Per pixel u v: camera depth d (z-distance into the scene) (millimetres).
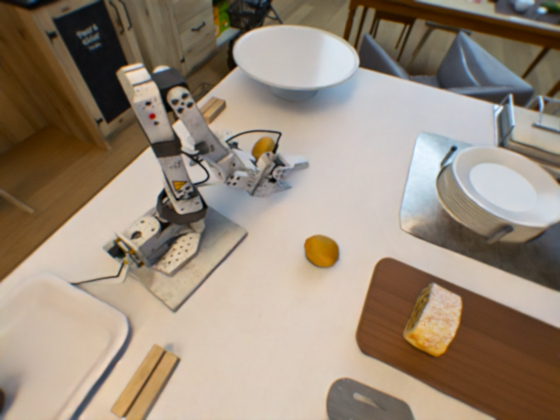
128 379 340
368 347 359
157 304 393
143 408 309
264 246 456
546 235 497
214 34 2608
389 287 408
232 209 496
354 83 763
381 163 585
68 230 454
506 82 1493
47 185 1792
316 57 662
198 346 365
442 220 504
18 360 342
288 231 476
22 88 1858
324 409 333
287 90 696
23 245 1543
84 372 338
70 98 1702
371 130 648
